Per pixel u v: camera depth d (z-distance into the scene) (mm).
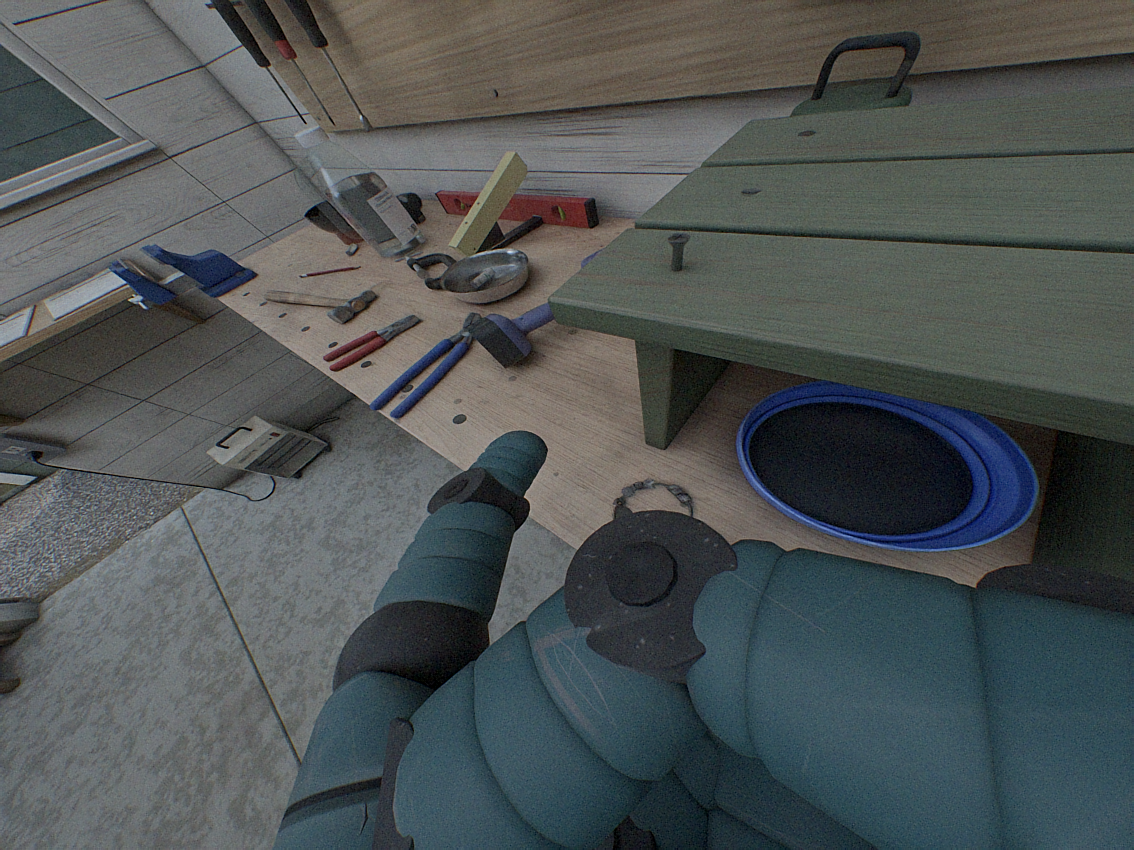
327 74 664
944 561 225
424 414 416
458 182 766
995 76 278
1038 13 237
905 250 116
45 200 872
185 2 732
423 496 1352
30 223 877
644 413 251
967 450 252
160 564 1438
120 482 1832
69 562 1563
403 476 1433
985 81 283
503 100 512
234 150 1039
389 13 489
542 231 639
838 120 186
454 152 690
